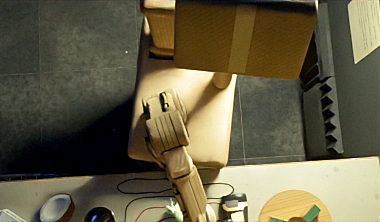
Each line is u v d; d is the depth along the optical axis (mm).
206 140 1232
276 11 548
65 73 2264
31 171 2202
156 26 1026
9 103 2248
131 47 2277
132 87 2250
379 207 1340
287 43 581
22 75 2266
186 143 850
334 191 1348
